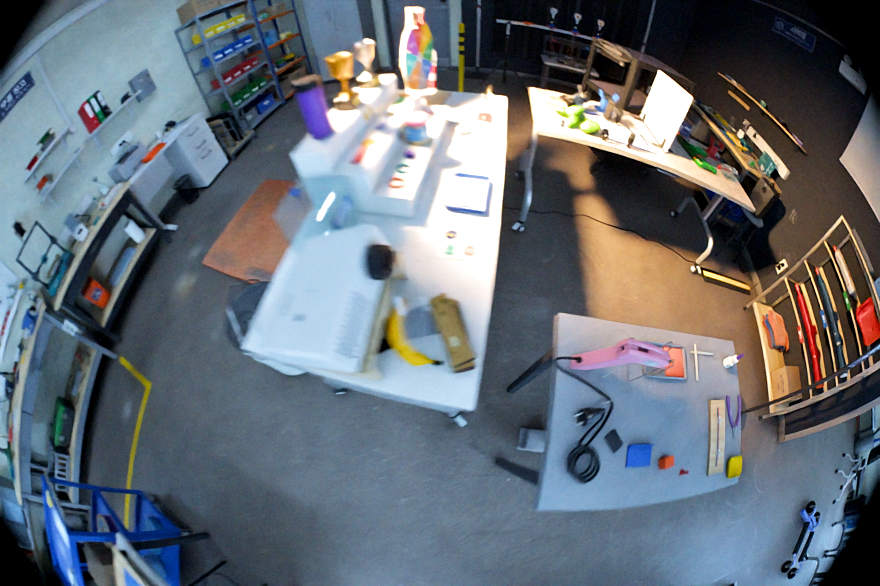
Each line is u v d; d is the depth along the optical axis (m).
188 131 1.753
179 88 1.734
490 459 1.083
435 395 0.563
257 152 2.469
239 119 2.413
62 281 0.814
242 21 1.771
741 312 1.283
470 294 0.675
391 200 0.760
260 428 1.165
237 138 2.416
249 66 2.262
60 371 0.887
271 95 2.897
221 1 1.351
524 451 1.087
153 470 0.955
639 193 1.878
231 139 2.320
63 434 0.622
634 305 1.396
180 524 0.809
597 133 1.065
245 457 1.083
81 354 1.066
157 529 0.647
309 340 0.461
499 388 1.240
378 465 1.090
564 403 0.515
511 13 2.226
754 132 1.098
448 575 0.810
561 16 2.073
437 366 0.593
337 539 0.903
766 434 0.801
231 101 2.239
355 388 0.978
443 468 1.076
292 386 1.278
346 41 2.723
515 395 1.218
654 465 0.416
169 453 1.036
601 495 0.407
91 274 1.317
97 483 0.748
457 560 0.849
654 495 0.380
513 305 1.445
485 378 1.268
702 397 0.468
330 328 0.456
